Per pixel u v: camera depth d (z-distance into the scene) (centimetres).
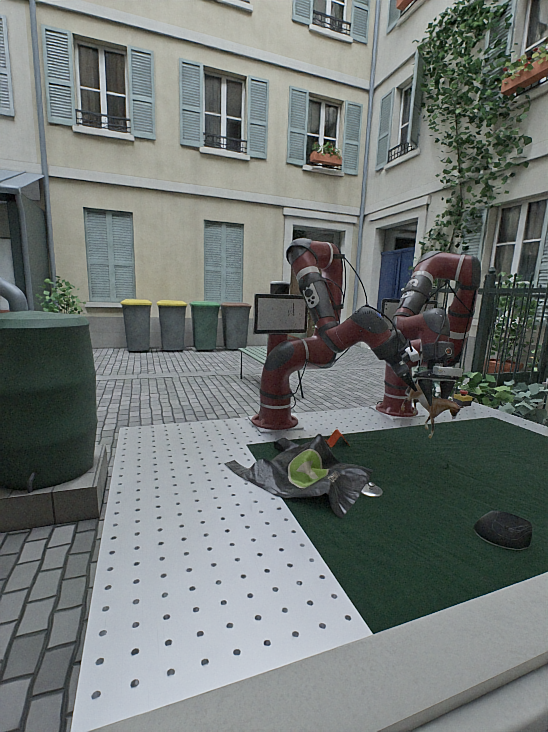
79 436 200.6
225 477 112.0
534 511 98.9
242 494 102.6
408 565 77.1
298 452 120.2
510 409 208.7
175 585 69.7
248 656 56.4
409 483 112.0
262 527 88.3
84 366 199.3
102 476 225.9
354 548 81.9
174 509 94.3
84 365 199.4
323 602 67.1
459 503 101.7
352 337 116.3
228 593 68.3
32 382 178.0
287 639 59.5
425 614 65.1
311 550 80.9
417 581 72.8
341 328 117.9
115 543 80.6
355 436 148.7
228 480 110.0
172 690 51.0
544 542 86.0
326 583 71.6
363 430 156.1
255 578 72.2
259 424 152.8
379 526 90.2
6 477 189.6
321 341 148.4
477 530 87.8
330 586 70.9
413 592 70.0
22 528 189.8
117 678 52.3
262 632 60.6
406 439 147.5
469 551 82.0
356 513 95.3
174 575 72.2
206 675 53.3
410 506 99.3
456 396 200.2
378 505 99.4
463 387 244.2
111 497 98.5
